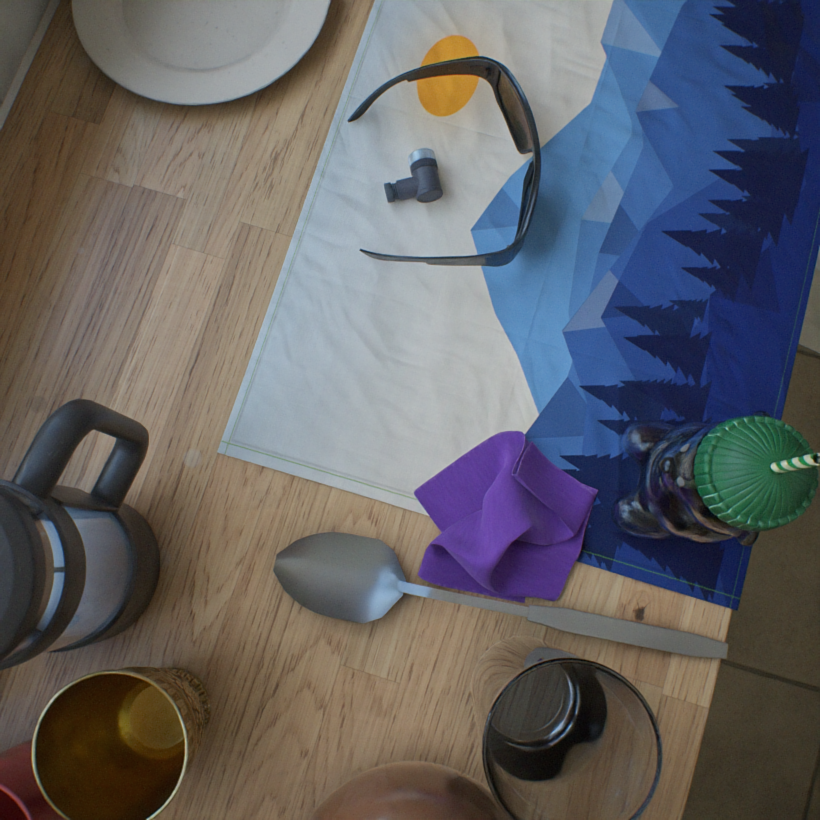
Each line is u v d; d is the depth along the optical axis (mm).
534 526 516
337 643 532
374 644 532
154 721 504
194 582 539
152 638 533
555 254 577
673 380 561
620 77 601
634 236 580
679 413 557
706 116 596
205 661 530
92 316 571
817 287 1522
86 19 596
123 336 568
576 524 536
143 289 574
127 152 593
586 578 539
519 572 535
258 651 531
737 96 599
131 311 572
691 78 601
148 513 547
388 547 531
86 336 568
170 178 589
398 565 530
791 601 1423
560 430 555
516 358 564
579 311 570
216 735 522
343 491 549
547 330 567
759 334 567
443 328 568
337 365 563
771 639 1412
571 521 534
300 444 553
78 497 461
